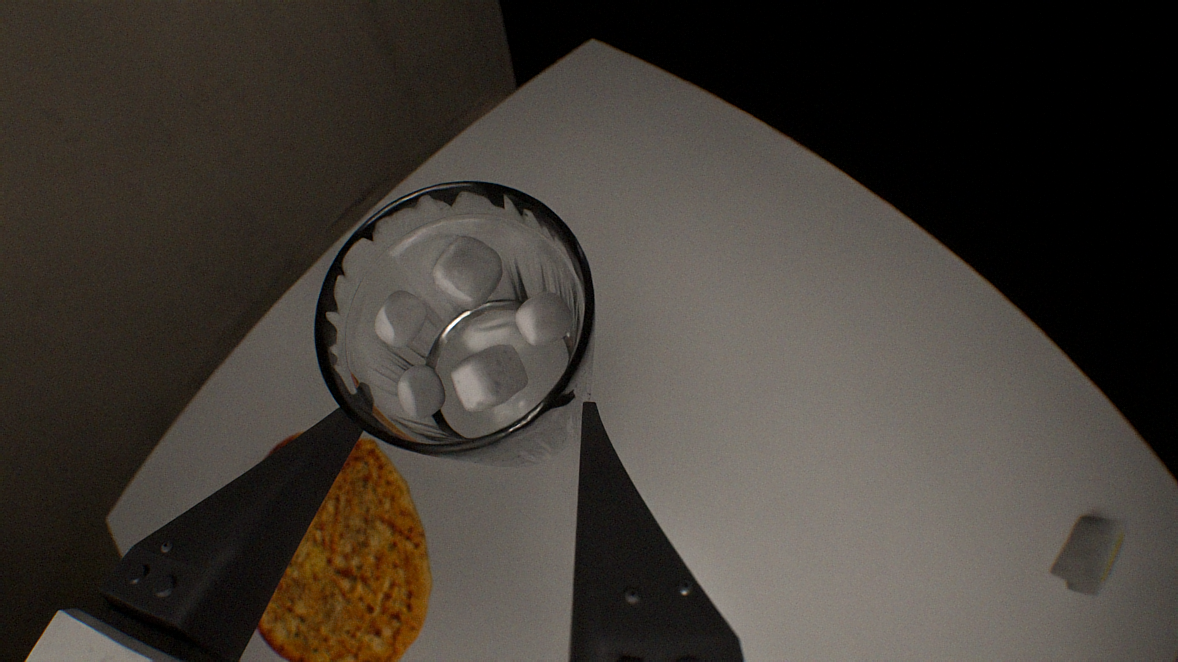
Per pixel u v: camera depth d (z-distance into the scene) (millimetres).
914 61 534
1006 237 613
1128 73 288
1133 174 358
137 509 482
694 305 547
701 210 597
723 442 486
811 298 541
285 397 534
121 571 55
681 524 457
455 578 448
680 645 57
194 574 59
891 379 496
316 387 537
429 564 455
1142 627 314
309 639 417
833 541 436
